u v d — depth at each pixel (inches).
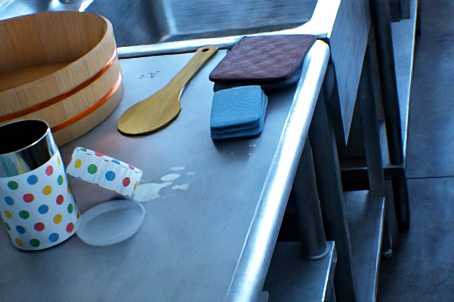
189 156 37.44
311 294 48.90
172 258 30.53
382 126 91.49
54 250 32.61
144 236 32.24
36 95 39.13
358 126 84.30
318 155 51.89
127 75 47.86
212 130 38.20
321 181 52.88
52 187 32.02
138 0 71.77
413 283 80.01
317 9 51.27
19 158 30.82
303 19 72.33
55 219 32.47
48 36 49.57
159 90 44.30
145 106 42.97
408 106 94.60
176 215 33.15
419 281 80.10
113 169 32.91
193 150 37.88
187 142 38.72
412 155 101.28
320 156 51.90
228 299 27.76
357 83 59.94
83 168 32.94
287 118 38.94
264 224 31.55
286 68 42.06
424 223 88.34
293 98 40.73
